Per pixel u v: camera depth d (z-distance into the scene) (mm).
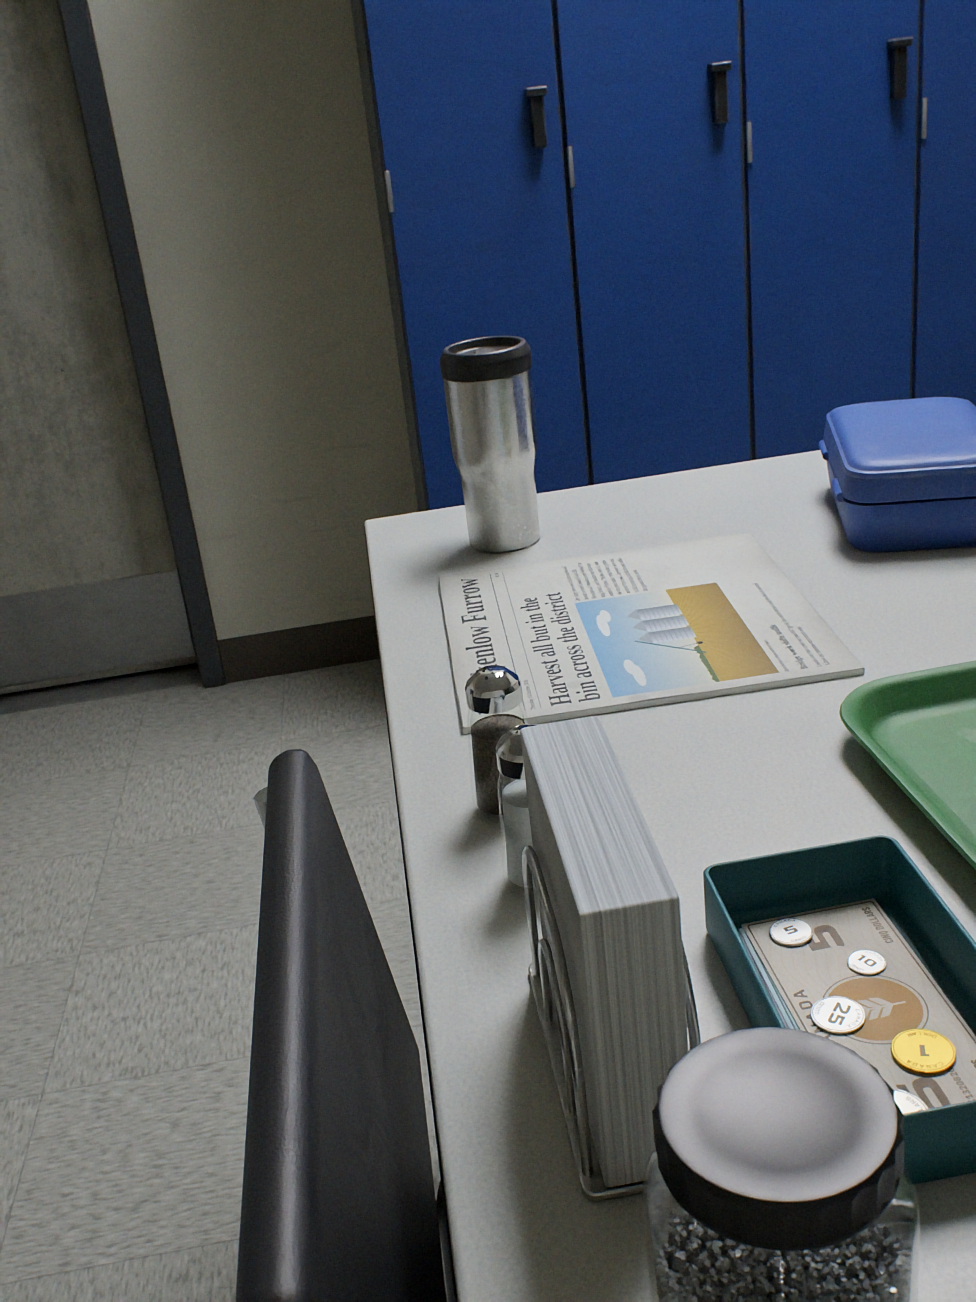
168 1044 1803
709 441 2342
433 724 898
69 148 2539
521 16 2041
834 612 987
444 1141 550
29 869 2267
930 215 2237
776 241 2222
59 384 2704
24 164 2540
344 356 2646
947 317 2309
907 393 2354
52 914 2131
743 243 2216
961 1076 539
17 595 2861
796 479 1282
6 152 2528
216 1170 1581
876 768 778
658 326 2252
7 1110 1721
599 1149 511
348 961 680
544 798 535
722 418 2329
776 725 840
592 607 1038
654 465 2346
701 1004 608
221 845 2264
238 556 2777
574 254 2200
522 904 696
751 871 648
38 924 2109
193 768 2536
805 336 2291
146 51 2394
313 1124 499
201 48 2403
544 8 2041
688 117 2128
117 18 2368
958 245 2263
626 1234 496
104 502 2809
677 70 2099
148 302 2561
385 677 979
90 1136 1659
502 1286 481
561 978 502
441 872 733
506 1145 543
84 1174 1601
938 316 2307
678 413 2315
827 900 659
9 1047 1838
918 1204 492
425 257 2161
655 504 1265
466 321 2208
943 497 1049
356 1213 524
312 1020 554
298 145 2486
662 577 1078
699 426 2329
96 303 2653
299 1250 440
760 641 944
